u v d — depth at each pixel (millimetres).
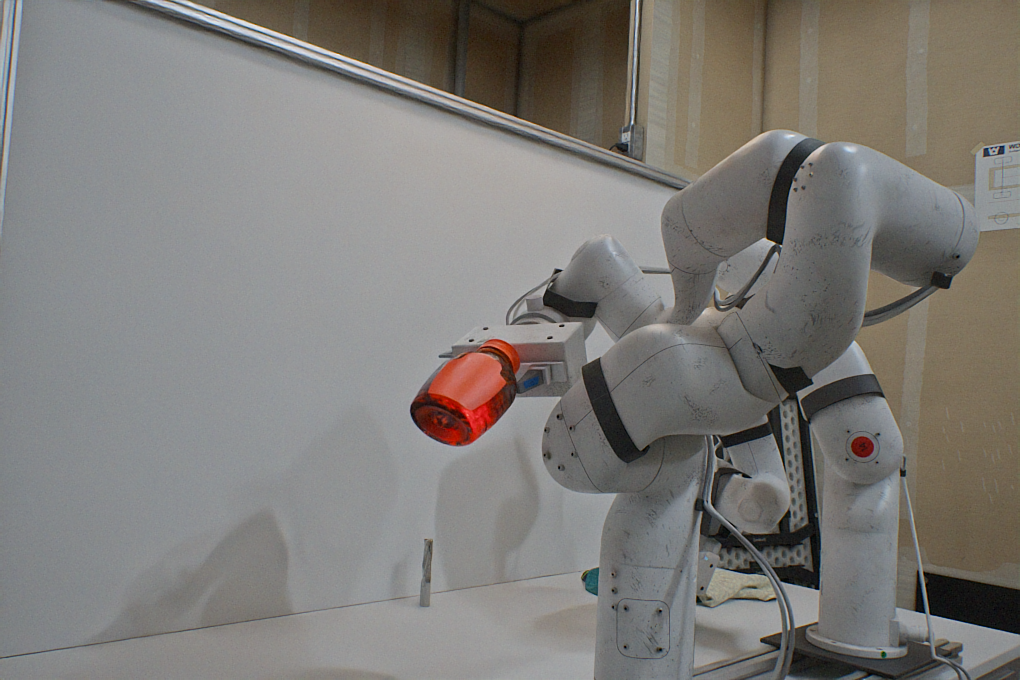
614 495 1771
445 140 1469
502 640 1198
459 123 1491
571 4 4258
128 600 1111
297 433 1277
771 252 797
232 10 3434
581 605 1423
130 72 1114
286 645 1121
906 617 1469
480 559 1522
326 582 1310
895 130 3018
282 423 1260
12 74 1004
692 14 3089
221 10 3403
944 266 698
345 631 1199
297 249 1277
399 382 1403
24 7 1030
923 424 2869
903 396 2925
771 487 1238
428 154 1445
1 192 996
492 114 1522
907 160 2978
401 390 1406
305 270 1286
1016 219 2711
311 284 1293
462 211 1495
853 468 1059
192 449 1169
